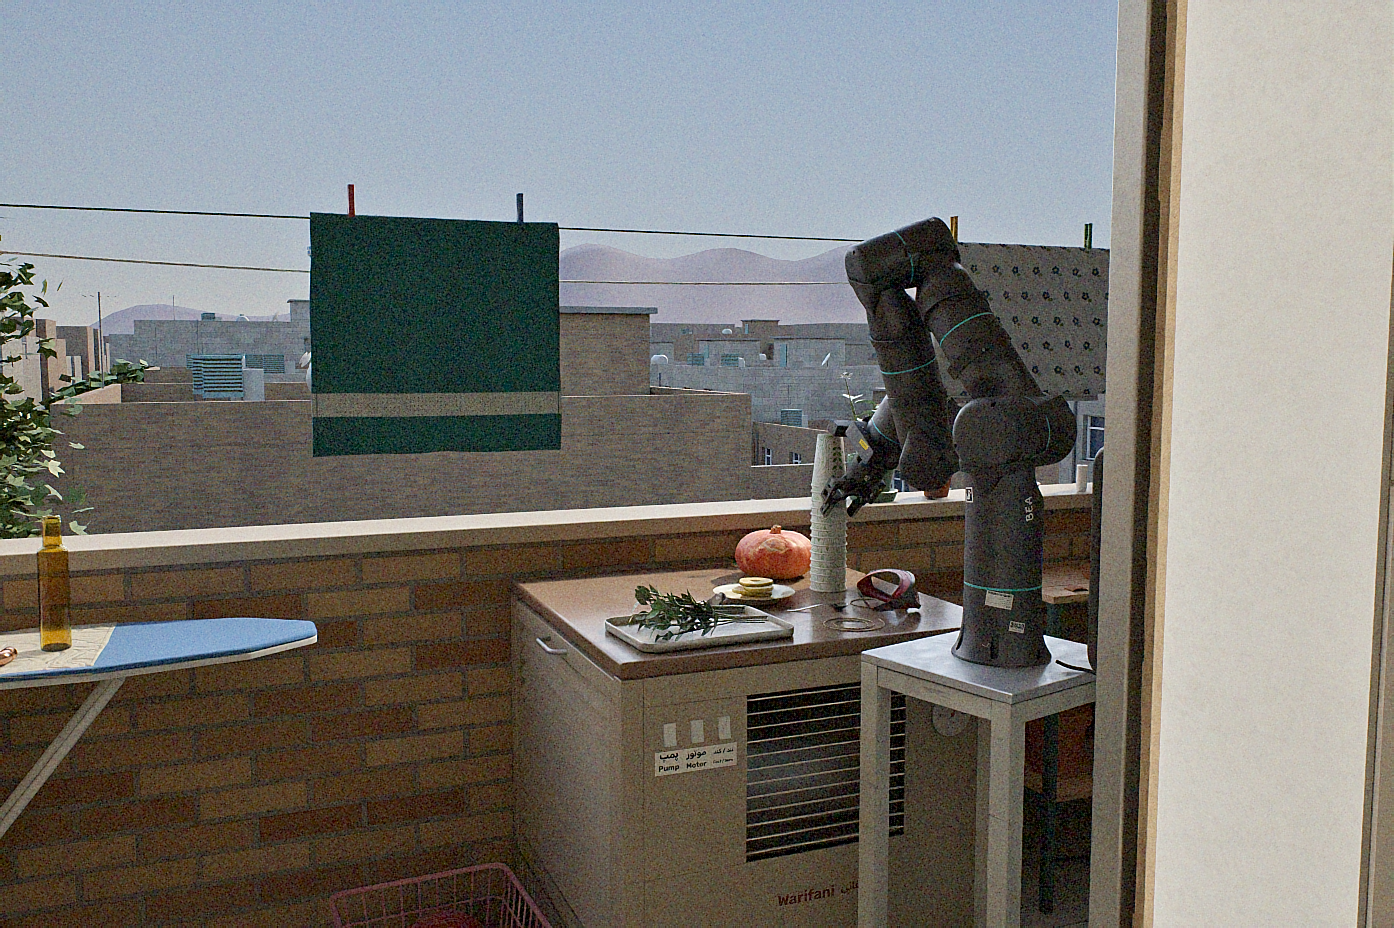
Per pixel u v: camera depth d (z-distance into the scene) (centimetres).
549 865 243.4
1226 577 83.6
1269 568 80.2
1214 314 83.8
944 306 198.8
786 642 207.0
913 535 306.6
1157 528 89.6
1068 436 191.7
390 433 208.7
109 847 239.4
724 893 204.2
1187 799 87.8
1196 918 87.3
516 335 216.6
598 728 207.5
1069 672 182.4
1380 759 73.3
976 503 187.7
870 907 196.6
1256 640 81.4
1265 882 81.4
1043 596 287.8
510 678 268.6
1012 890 174.5
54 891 236.2
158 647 212.1
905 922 219.3
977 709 176.2
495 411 215.8
